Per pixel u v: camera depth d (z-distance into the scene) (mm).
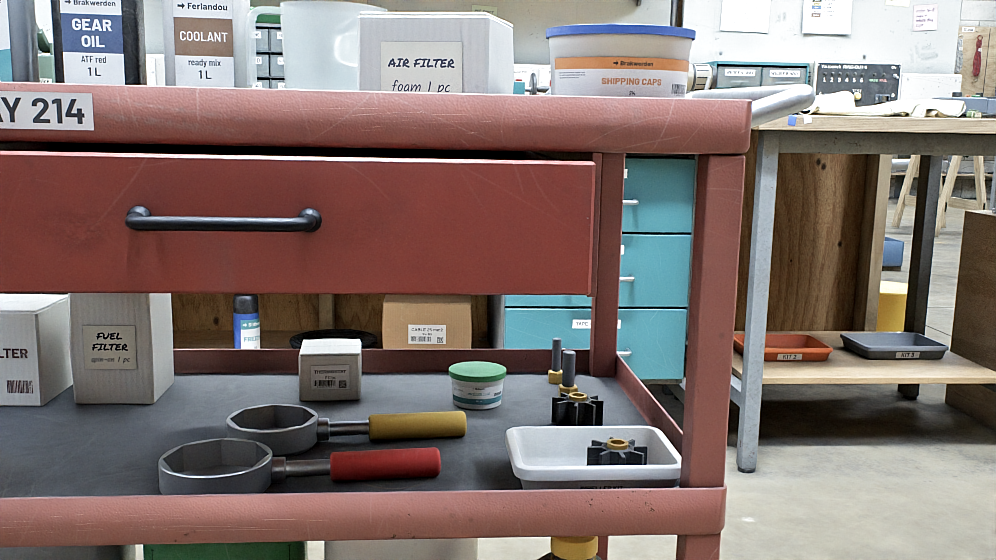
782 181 3319
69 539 804
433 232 770
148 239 753
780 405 3038
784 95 863
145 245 753
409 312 2568
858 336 2905
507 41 914
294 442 983
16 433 1039
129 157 741
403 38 845
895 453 2629
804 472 2473
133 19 1127
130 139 753
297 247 763
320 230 763
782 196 3329
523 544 2028
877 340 2912
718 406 836
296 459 979
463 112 770
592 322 1307
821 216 3353
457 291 780
